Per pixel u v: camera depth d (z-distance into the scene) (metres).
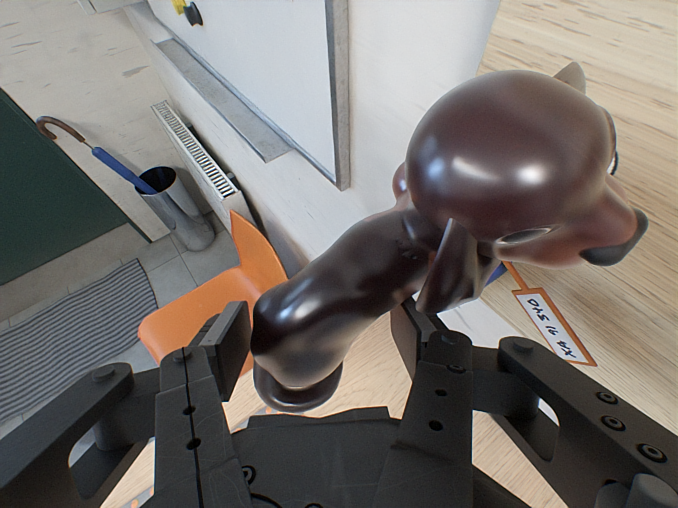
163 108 1.301
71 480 0.063
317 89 0.307
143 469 0.379
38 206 1.567
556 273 0.187
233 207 0.998
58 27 1.032
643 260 0.144
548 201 0.053
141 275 1.701
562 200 0.053
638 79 0.112
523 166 0.052
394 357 0.437
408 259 0.100
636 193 0.132
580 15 0.116
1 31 0.964
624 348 0.177
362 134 0.306
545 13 0.124
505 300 0.239
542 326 0.179
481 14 0.159
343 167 0.354
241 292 1.112
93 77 1.172
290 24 0.284
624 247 0.062
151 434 0.082
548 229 0.059
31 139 1.375
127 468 0.079
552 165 0.051
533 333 0.233
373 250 0.101
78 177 1.590
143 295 1.634
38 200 1.550
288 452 0.056
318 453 0.056
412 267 0.101
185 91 0.980
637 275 0.149
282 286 0.118
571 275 0.179
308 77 0.308
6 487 0.052
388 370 0.428
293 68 0.323
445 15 0.175
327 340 0.104
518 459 0.365
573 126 0.051
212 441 0.052
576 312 0.191
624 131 0.124
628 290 0.157
